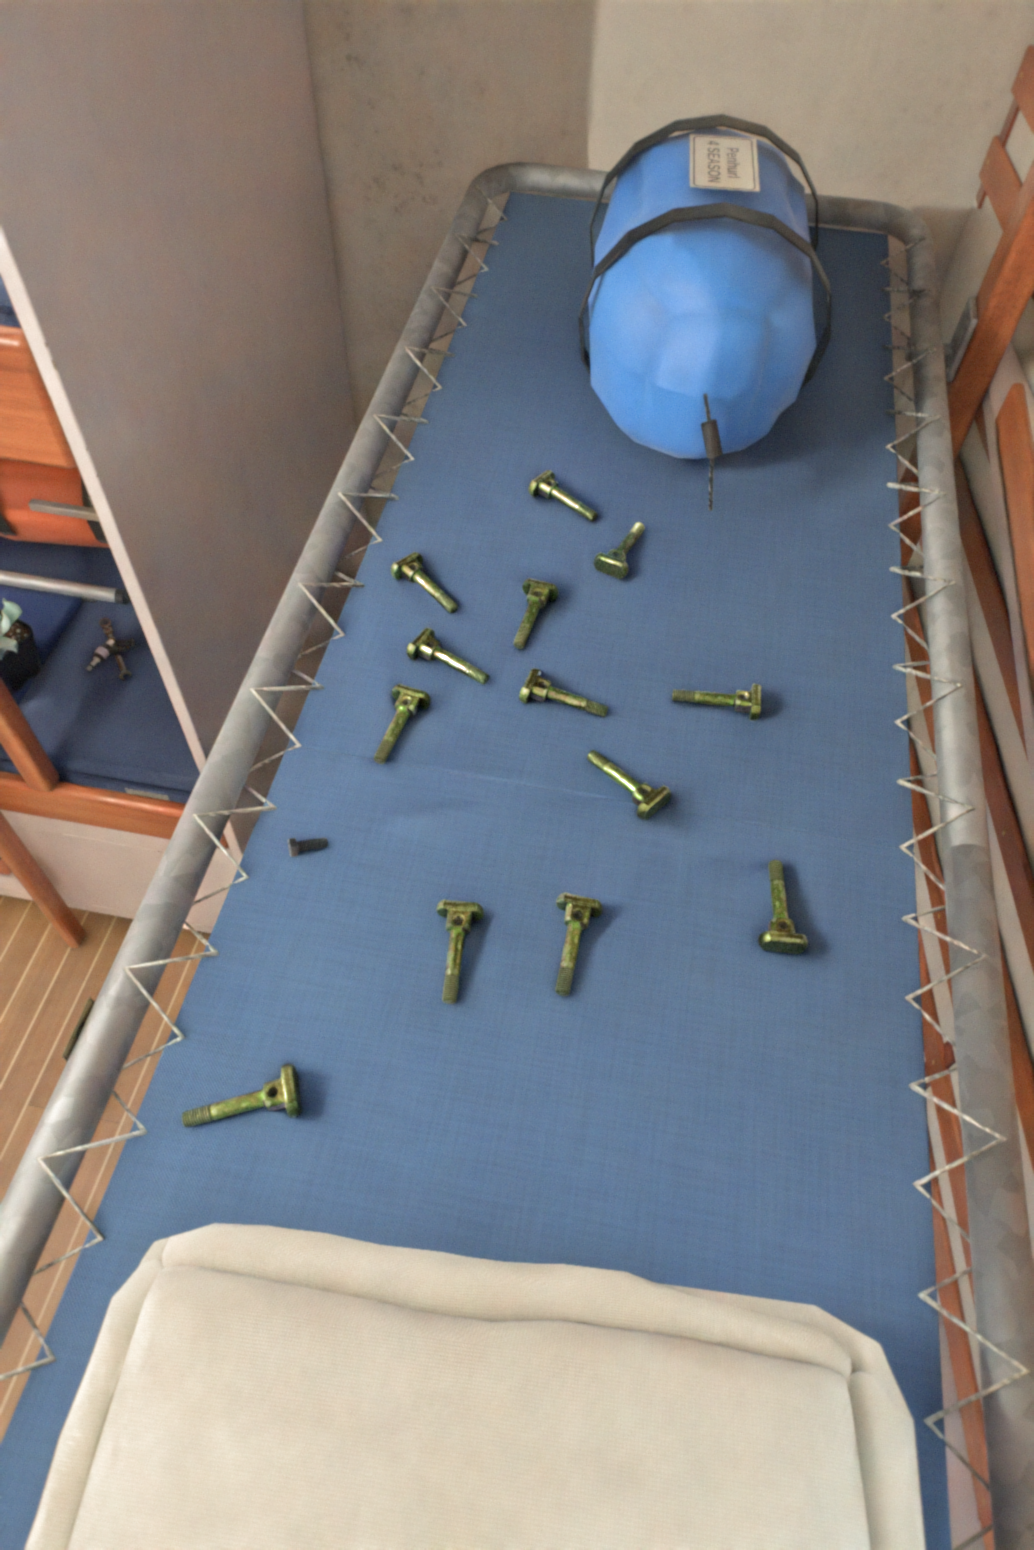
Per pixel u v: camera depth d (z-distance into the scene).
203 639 1.337
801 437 1.030
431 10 1.309
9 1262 0.557
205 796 0.735
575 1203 0.598
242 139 1.217
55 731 1.612
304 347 1.524
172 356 1.133
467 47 1.333
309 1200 0.595
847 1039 0.660
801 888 0.725
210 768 0.751
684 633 0.868
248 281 1.295
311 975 0.677
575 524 0.946
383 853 0.733
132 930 0.675
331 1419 0.459
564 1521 0.430
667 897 0.718
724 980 0.682
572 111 1.369
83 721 1.625
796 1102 0.636
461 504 0.958
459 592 0.890
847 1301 0.572
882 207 1.273
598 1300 0.511
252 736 0.775
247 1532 0.433
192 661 1.314
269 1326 0.490
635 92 1.338
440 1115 0.625
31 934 1.964
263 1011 0.662
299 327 1.491
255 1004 0.664
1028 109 1.208
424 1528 0.428
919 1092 0.639
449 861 0.731
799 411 1.055
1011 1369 0.539
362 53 1.362
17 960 1.932
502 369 1.086
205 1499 0.444
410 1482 0.440
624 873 0.728
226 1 1.128
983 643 1.251
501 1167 0.608
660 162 0.960
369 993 0.671
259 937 0.692
